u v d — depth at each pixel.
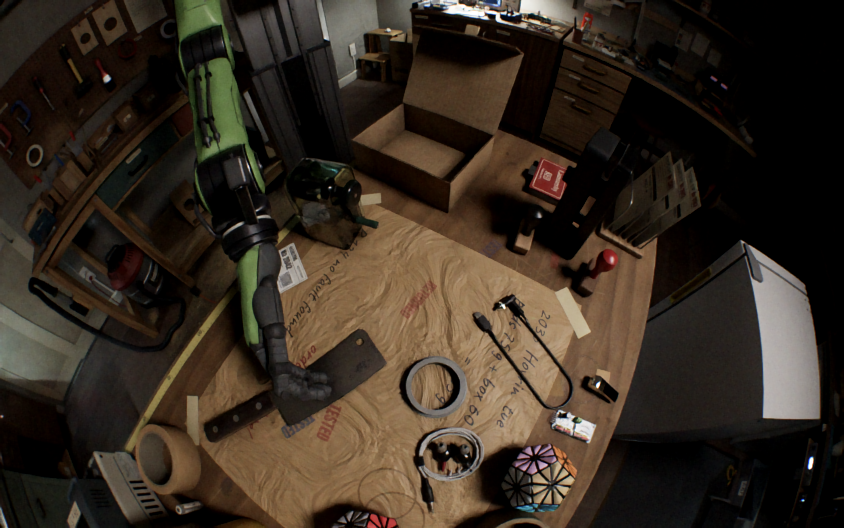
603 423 0.293
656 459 0.846
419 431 0.308
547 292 0.388
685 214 0.302
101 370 1.089
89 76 0.593
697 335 0.541
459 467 0.284
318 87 0.799
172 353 1.185
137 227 1.323
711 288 0.525
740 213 1.407
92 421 0.904
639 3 0.960
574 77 1.294
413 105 0.509
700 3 0.650
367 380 0.340
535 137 1.889
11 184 0.385
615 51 1.160
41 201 0.461
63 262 0.853
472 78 0.428
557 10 1.364
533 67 1.398
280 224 1.565
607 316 0.365
